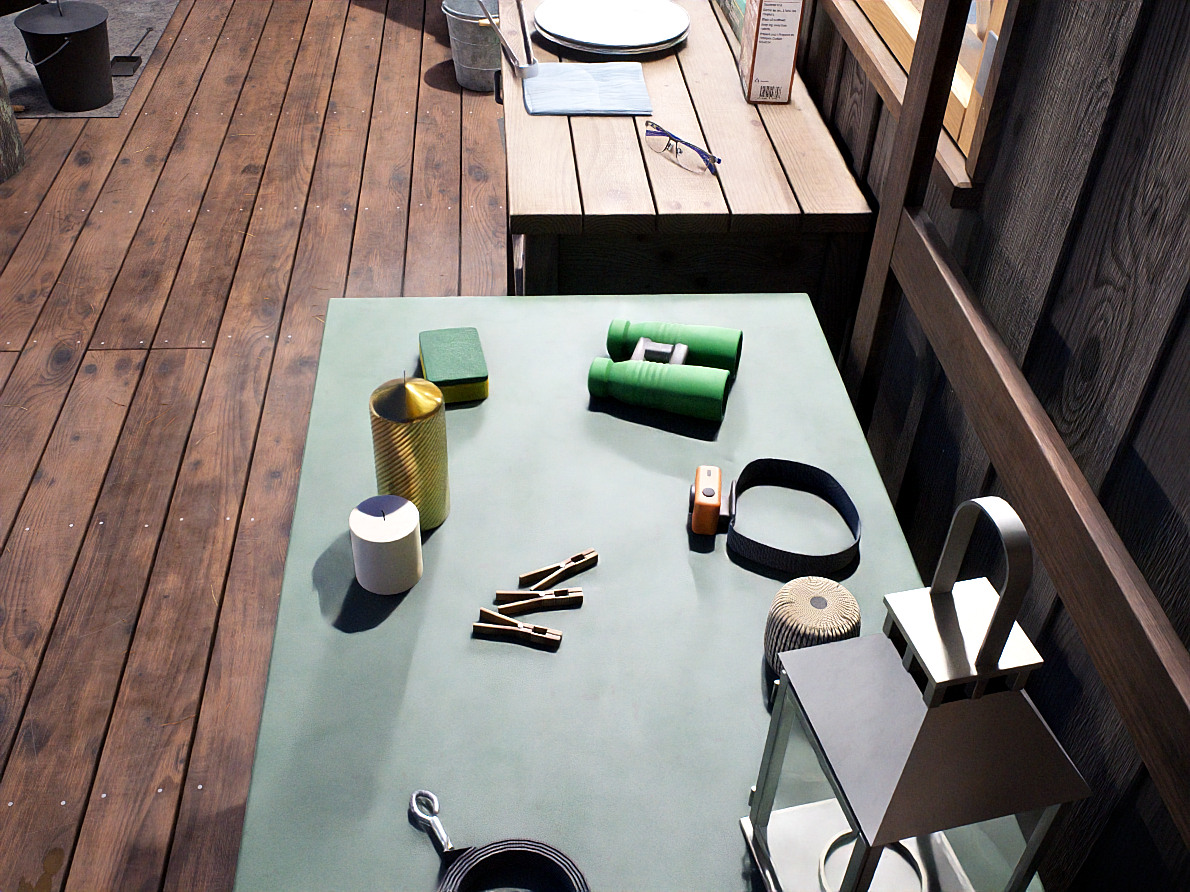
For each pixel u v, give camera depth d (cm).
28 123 354.0
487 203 326.5
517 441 121.0
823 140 163.8
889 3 144.3
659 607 104.3
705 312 140.5
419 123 363.4
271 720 93.5
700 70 181.0
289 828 86.3
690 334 128.1
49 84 354.1
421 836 86.2
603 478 117.1
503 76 176.4
